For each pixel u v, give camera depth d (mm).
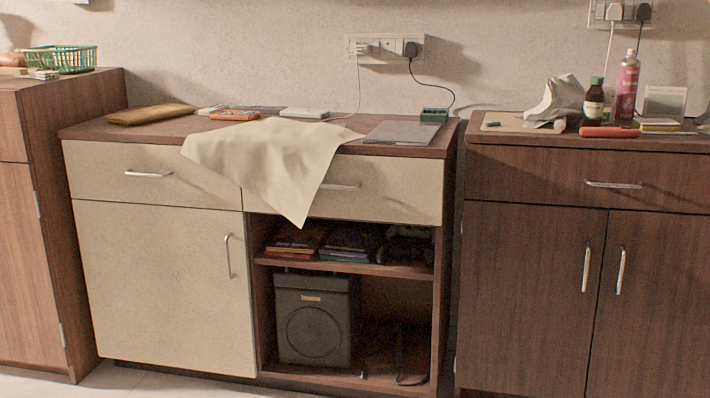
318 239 1723
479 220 1553
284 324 1758
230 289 1696
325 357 1769
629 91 1571
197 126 1689
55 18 1995
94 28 1974
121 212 1697
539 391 1670
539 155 1466
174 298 1751
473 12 1692
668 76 1631
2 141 1620
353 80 1832
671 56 1614
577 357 1612
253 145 1531
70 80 1757
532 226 1526
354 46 1722
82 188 1702
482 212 1544
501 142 1472
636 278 1507
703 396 1566
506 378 1681
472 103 1773
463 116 1791
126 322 1821
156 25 1921
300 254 1663
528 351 1639
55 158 1720
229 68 1911
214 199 1615
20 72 1635
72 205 1801
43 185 1681
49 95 1681
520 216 1525
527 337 1627
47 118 1679
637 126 1488
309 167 1507
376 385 1715
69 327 1824
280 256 1681
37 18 2010
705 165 1387
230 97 1942
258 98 1921
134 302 1789
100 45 1989
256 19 1841
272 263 1670
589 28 1610
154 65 1967
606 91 1523
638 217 1459
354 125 1680
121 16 1939
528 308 1599
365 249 1655
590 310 1561
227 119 1758
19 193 1662
